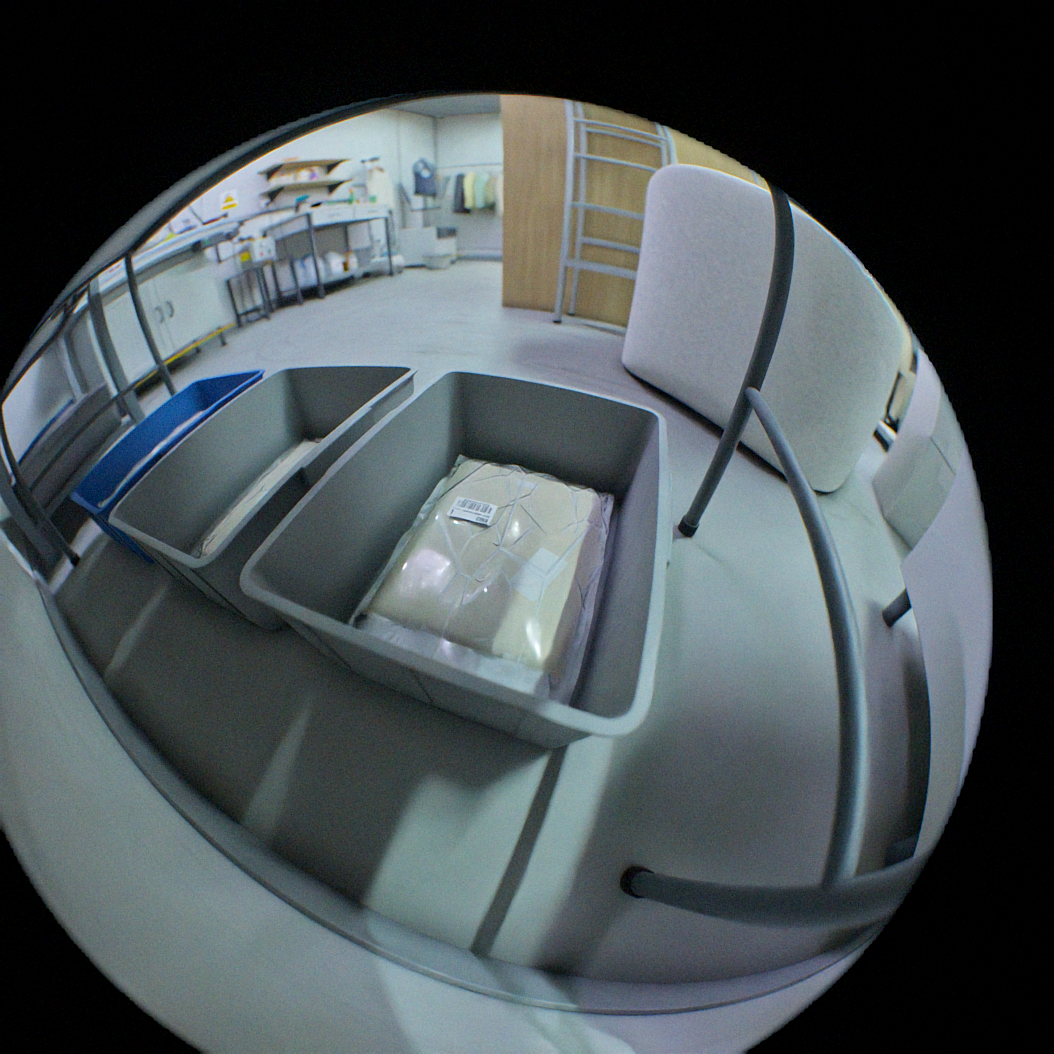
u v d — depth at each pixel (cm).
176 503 45.5
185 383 116.1
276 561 29.6
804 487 18.0
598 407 43.8
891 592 45.0
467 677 21.8
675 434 68.6
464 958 21.9
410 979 16.5
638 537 34.7
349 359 96.8
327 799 32.3
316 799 32.3
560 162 60.9
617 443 46.9
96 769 17.3
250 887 19.5
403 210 243.8
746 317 43.2
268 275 177.0
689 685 38.1
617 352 99.7
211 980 6.9
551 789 32.9
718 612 43.5
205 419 48.1
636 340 74.3
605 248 95.3
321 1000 10.2
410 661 22.4
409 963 18.3
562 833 30.5
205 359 138.7
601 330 116.6
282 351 114.6
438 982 17.2
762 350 24.0
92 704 28.0
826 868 7.1
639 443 45.2
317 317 151.0
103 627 43.6
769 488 59.9
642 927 24.2
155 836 16.6
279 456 63.8
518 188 79.8
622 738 35.4
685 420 73.1
